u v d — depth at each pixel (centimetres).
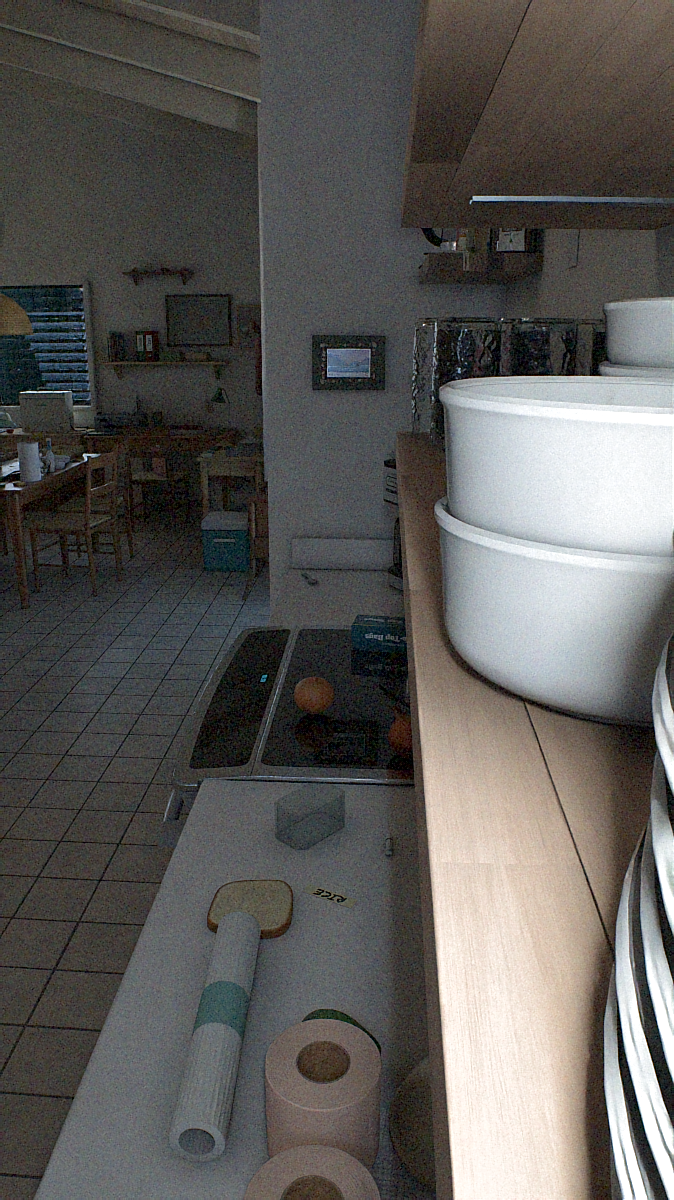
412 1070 82.9
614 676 27.4
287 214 244.7
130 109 672.1
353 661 195.7
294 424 262.8
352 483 267.2
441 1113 16.7
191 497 833.5
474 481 29.4
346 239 245.8
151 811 308.0
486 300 248.7
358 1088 74.2
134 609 529.1
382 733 161.0
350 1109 72.7
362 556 272.1
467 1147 14.6
